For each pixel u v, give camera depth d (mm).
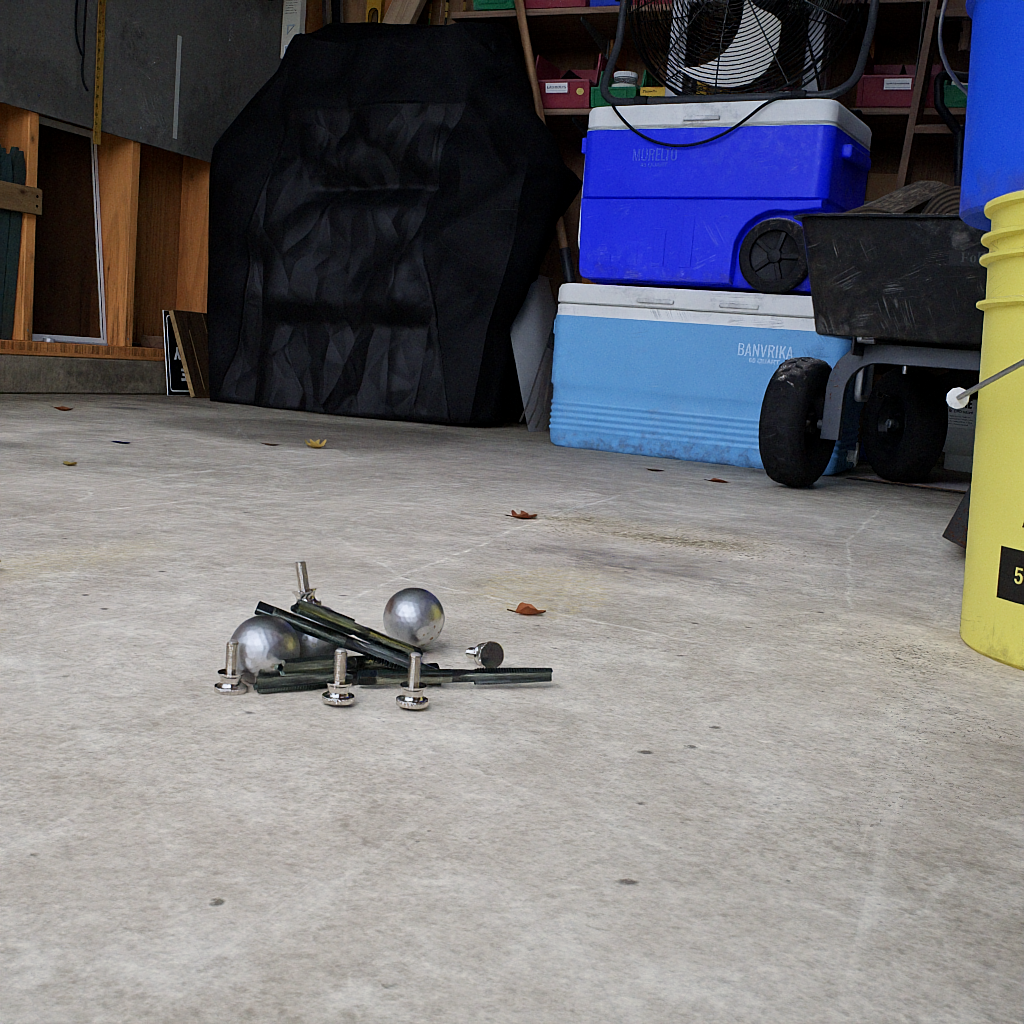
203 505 1453
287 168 3558
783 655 912
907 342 2265
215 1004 374
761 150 2684
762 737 700
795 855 529
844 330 2195
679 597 1112
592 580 1163
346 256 3450
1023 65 973
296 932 424
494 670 751
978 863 536
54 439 2109
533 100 3435
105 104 3420
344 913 441
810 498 2160
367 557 1188
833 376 2275
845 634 1007
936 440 2515
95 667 731
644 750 658
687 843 533
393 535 1341
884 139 3559
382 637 772
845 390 2270
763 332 2713
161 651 779
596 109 2889
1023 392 915
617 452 2898
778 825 563
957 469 3277
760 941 446
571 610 1014
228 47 3888
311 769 587
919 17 3309
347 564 1142
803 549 1497
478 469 2194
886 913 478
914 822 581
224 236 3606
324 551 1202
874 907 483
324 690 722
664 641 927
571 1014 385
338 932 426
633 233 2865
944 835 567
